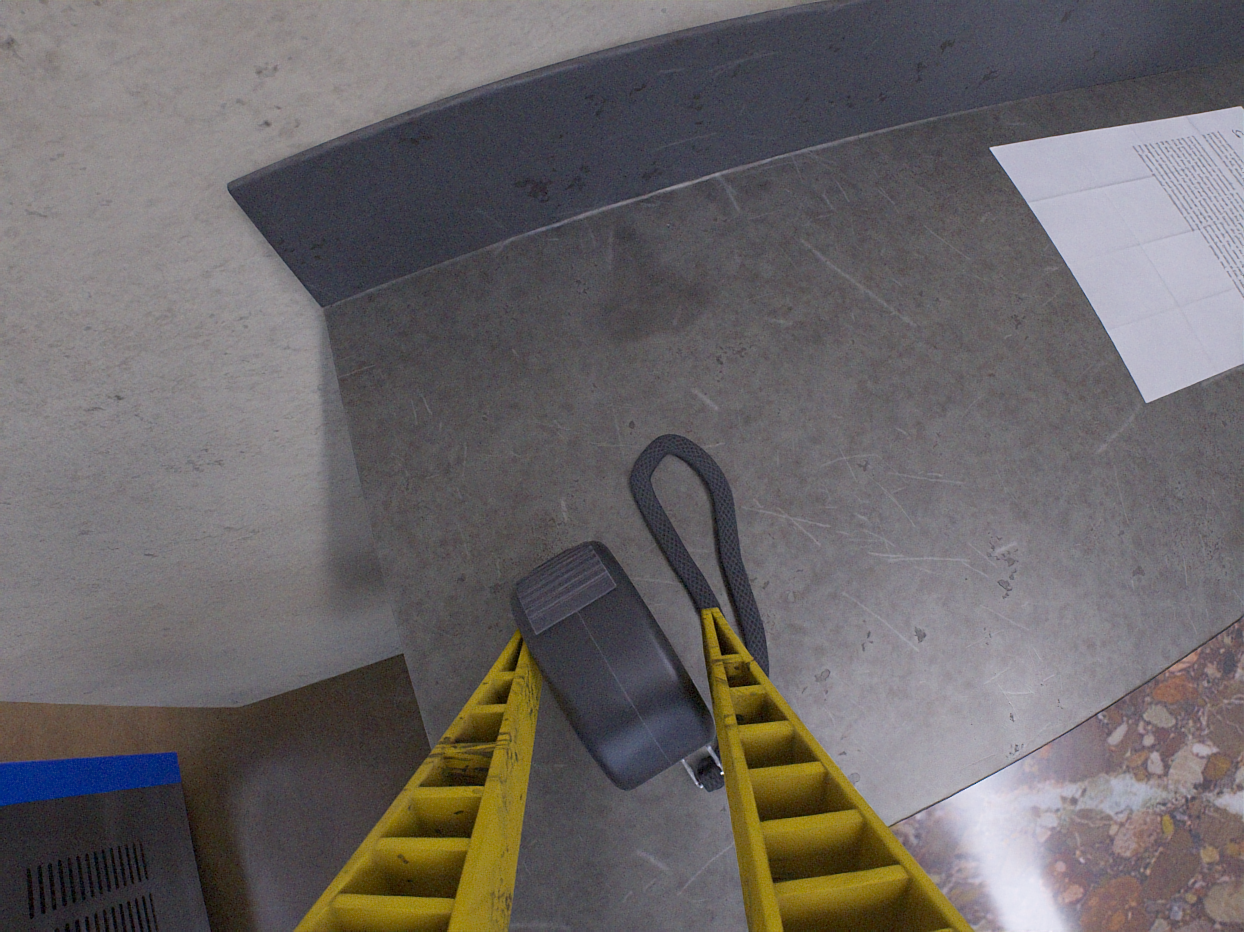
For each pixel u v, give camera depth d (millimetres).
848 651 195
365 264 233
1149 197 245
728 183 254
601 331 235
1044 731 183
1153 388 216
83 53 129
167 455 305
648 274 242
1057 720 183
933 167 253
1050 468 209
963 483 210
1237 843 163
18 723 1024
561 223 251
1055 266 235
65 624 446
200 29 139
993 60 235
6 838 583
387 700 1020
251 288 231
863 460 214
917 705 189
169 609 499
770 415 221
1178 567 195
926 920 75
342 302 246
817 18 195
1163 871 163
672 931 172
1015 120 261
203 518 380
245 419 305
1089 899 163
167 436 291
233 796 976
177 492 341
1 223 157
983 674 190
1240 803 167
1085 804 173
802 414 221
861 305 233
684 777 187
